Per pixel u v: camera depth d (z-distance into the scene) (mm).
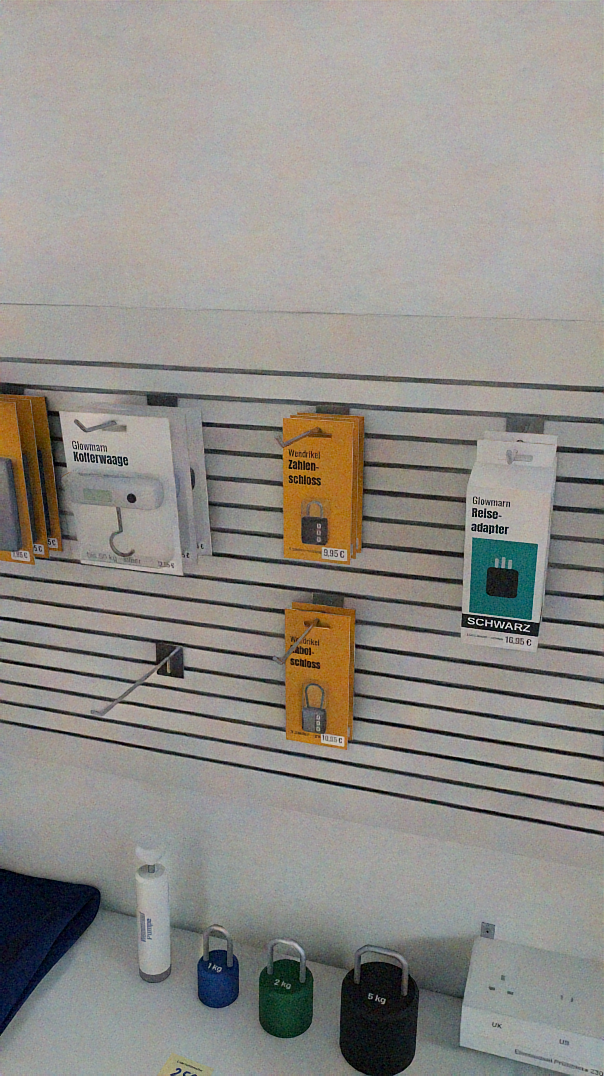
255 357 1049
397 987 1116
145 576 1177
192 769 1238
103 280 1114
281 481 1094
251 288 1059
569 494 981
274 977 1161
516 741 1079
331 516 1011
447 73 933
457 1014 1193
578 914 1149
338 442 981
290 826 1250
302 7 958
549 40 896
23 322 1130
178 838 1316
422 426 1010
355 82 962
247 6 975
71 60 1051
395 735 1127
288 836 1255
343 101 971
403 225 987
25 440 1118
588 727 1046
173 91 1024
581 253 940
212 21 991
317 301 1039
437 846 1186
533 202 941
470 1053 1134
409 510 1042
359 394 1023
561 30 891
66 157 1085
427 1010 1199
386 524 1055
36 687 1298
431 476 1023
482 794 1112
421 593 1065
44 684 1277
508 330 954
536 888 1158
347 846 1230
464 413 1004
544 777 1080
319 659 1080
